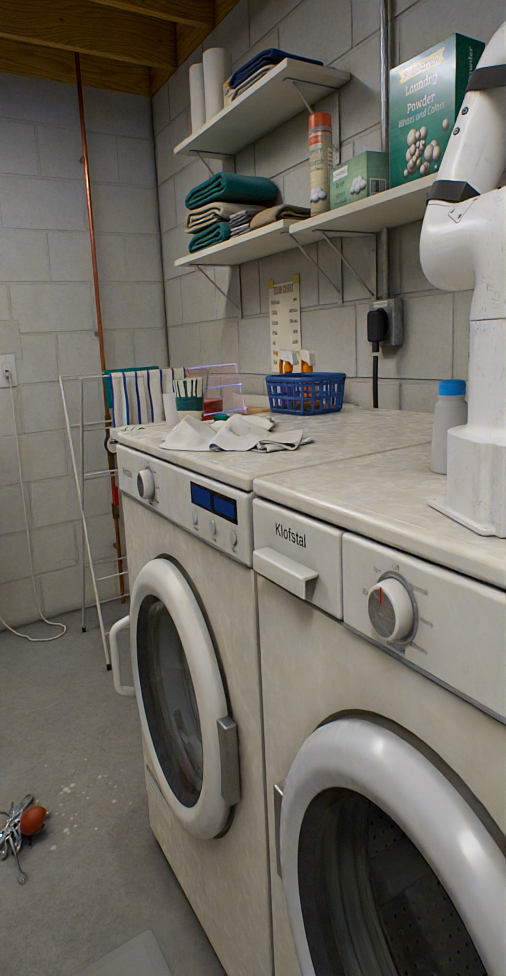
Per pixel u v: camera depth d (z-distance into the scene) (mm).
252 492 920
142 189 3105
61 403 3020
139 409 2528
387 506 705
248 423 1219
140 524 1406
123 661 2642
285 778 923
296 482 850
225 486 977
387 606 617
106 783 1905
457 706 587
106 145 2981
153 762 1387
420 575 601
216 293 2715
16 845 1678
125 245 3096
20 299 2857
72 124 2884
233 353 2636
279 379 1621
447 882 562
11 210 2788
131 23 2631
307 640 817
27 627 3031
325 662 784
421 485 792
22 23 2405
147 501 1322
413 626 617
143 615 1370
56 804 1830
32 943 1403
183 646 1113
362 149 1775
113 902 1494
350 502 731
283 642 876
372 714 720
